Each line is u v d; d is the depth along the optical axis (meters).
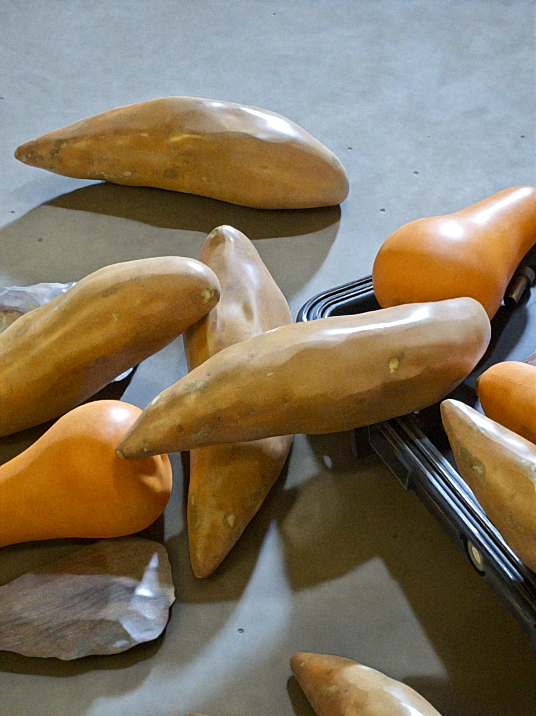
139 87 1.115
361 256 0.999
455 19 1.146
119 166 1.021
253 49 1.136
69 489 0.827
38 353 0.885
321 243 1.008
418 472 0.822
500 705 0.795
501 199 0.934
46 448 0.837
